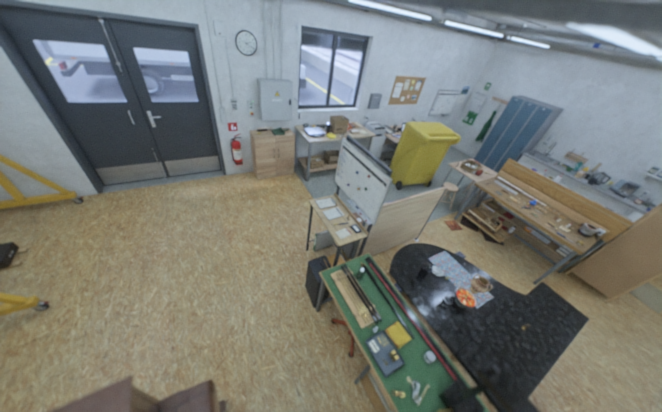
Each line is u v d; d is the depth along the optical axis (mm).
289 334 2430
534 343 1939
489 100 6077
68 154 3063
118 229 3089
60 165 3094
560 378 2508
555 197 3543
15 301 2055
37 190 3141
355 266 2280
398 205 2757
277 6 3158
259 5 3060
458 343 1869
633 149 4230
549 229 3152
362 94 4712
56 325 2181
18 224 2921
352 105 4890
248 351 2258
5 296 2008
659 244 2859
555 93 4961
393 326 1878
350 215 2624
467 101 6561
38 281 2450
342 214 2607
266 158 4198
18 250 2629
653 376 2680
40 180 2927
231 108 3654
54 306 2297
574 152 4907
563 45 4704
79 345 2094
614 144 4411
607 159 4528
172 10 2708
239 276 2841
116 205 3397
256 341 2334
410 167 4461
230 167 4305
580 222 3331
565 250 3636
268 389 2061
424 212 3267
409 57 4705
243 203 3842
